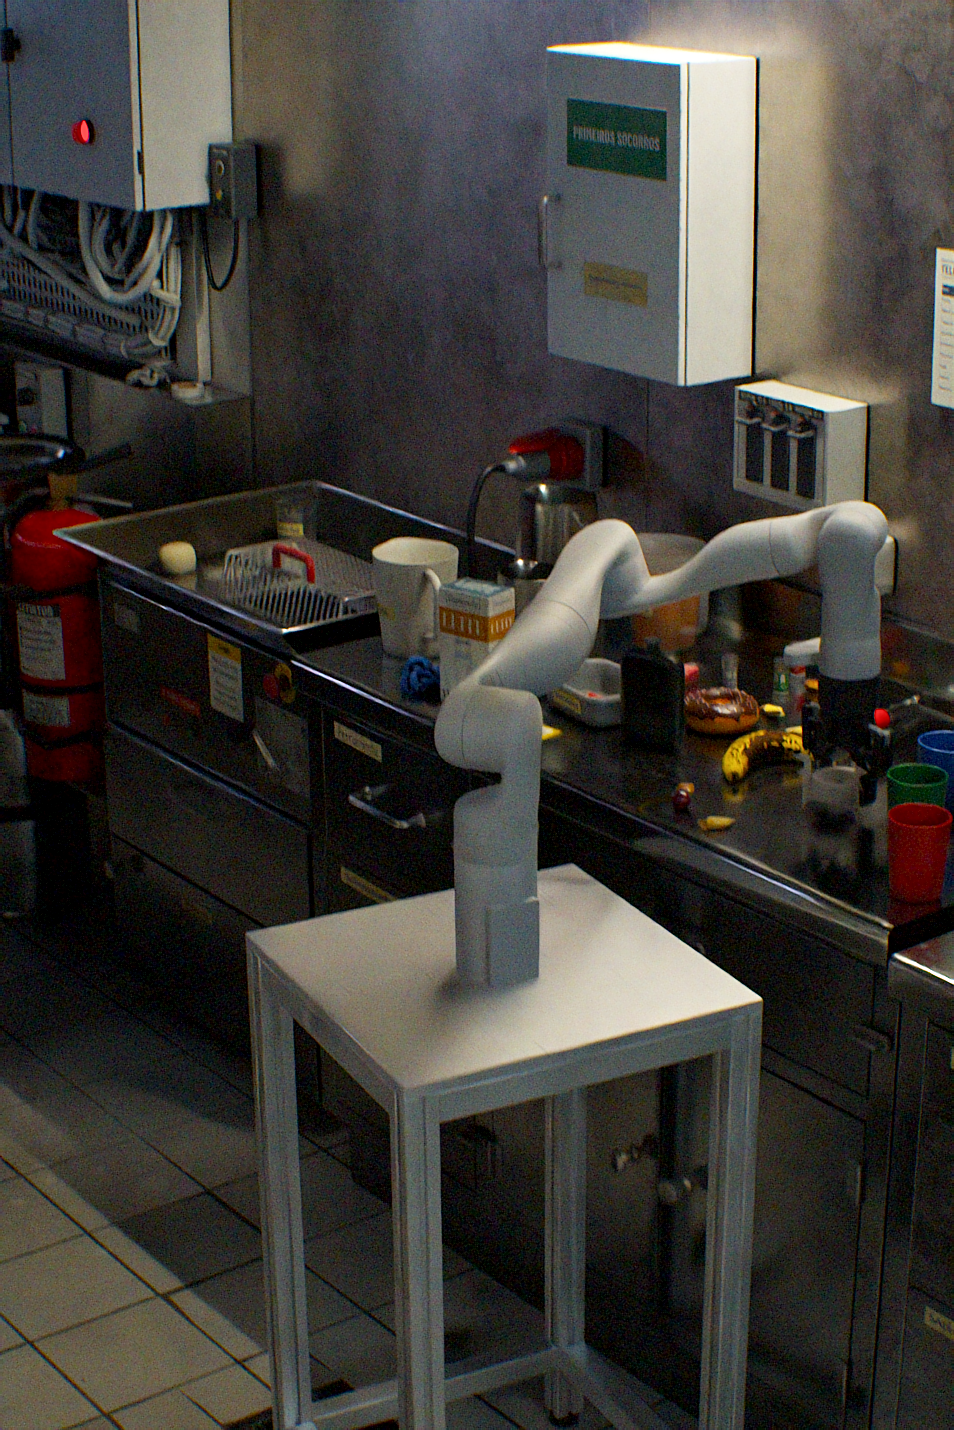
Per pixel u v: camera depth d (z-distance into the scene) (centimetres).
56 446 492.4
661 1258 329.7
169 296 477.4
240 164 453.1
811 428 344.3
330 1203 395.6
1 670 459.3
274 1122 300.8
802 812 309.1
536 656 286.3
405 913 300.3
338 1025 273.2
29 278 531.2
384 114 420.8
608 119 353.7
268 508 454.5
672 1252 327.4
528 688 286.8
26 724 459.6
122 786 443.7
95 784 458.1
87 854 508.2
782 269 353.0
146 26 442.6
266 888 409.8
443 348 422.3
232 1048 445.7
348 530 447.9
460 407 422.2
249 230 463.0
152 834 438.4
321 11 429.3
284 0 437.6
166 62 447.1
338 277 442.8
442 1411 275.6
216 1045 446.8
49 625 448.4
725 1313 290.7
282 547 402.8
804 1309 307.6
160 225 467.6
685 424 377.3
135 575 415.6
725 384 368.1
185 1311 366.5
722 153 347.7
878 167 333.4
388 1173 392.4
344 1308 367.2
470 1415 341.6
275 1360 315.1
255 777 407.9
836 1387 305.5
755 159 352.1
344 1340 359.2
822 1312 304.9
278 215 454.1
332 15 426.9
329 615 417.8
